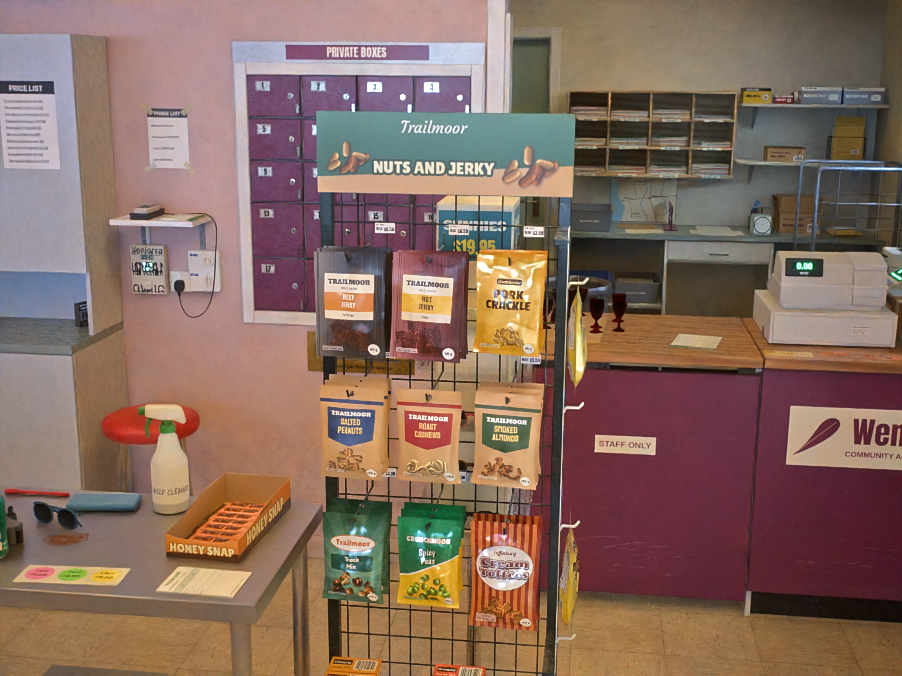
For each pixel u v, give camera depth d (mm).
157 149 3972
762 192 6945
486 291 2043
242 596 2031
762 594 3811
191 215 3941
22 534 2241
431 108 3811
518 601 2164
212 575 2106
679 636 3667
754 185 6941
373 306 2070
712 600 3924
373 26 3782
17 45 3677
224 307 4077
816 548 3709
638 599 3927
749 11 6716
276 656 3519
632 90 6830
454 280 2044
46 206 3791
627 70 6882
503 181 2180
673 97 6875
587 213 6645
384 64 3791
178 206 4012
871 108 6752
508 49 3745
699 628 3722
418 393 2112
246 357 4110
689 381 3638
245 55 3847
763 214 6546
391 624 3731
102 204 3927
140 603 2028
